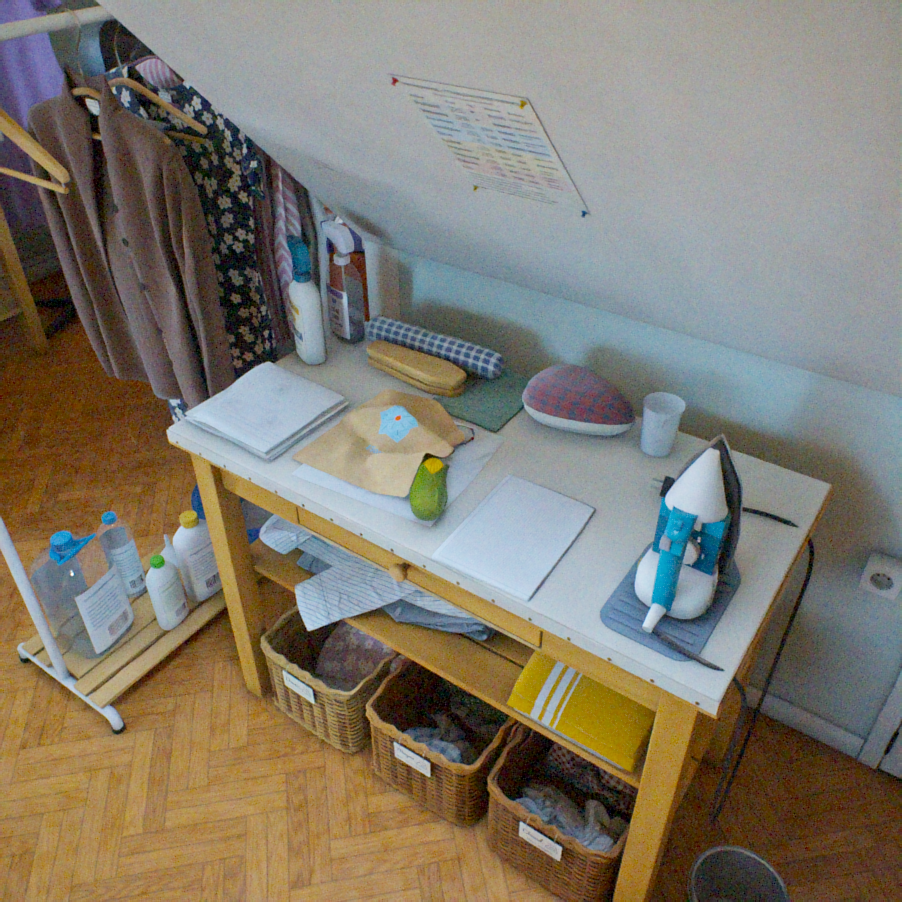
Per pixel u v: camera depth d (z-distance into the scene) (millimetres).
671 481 1413
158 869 1736
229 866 1740
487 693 1577
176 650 2189
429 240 1769
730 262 1209
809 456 1618
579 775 1820
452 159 1277
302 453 1531
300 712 1973
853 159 835
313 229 1909
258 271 1846
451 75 1023
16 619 2276
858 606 1726
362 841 1781
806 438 1603
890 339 1232
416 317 2039
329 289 1811
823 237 1018
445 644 1670
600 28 804
